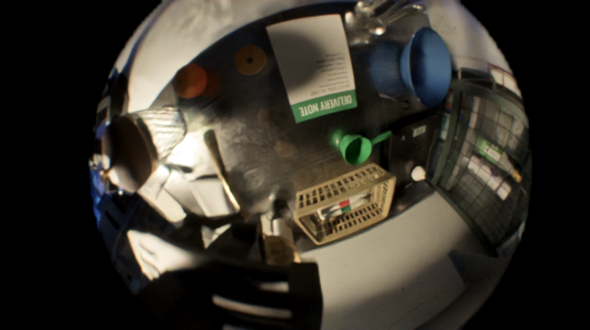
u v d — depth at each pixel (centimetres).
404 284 25.9
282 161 31.8
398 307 20.7
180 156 24.5
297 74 21.3
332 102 25.7
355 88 24.7
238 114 23.4
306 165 33.8
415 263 29.4
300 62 20.1
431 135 32.4
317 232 47.2
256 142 27.7
